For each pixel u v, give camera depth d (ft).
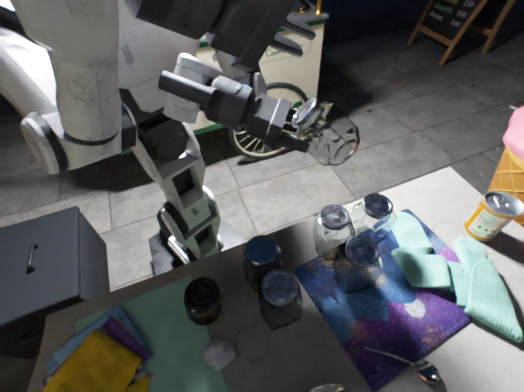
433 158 7.279
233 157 7.509
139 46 1.923
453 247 2.408
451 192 2.783
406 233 2.472
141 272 5.545
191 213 3.608
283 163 7.317
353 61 10.571
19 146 8.047
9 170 7.437
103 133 1.229
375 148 7.572
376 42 11.554
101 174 7.250
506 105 8.616
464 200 2.717
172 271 2.348
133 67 1.988
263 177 7.029
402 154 7.401
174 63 2.196
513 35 11.297
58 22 0.808
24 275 4.251
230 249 2.459
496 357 1.917
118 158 7.605
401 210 2.666
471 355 1.914
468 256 2.277
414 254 2.287
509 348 1.952
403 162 7.218
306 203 6.486
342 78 9.806
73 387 1.790
